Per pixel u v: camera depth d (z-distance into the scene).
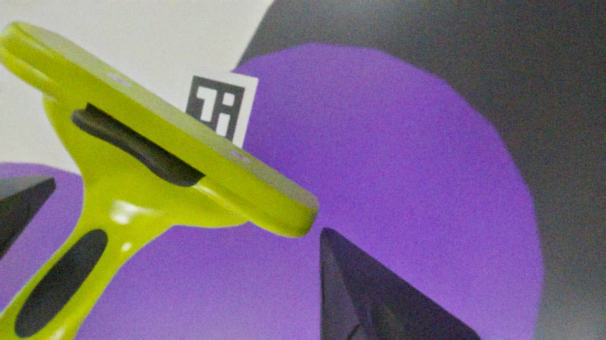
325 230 0.118
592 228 0.122
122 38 0.180
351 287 0.086
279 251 0.158
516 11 0.126
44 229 0.203
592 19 0.119
